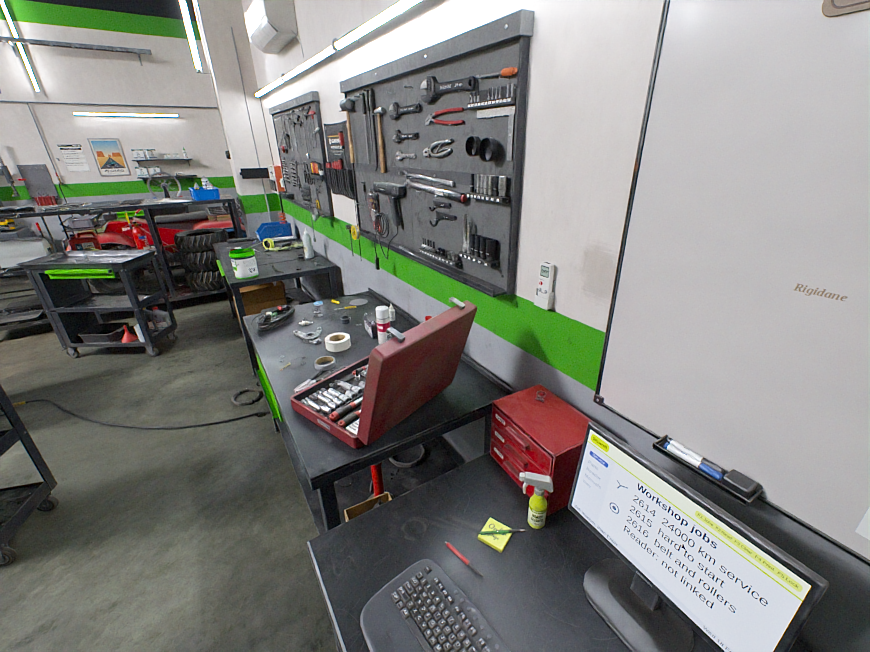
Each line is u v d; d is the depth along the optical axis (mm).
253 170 4641
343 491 1978
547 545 1114
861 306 703
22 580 1824
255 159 4684
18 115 6151
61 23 6064
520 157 1307
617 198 1060
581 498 1056
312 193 3516
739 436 926
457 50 1389
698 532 795
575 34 1055
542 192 1277
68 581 1812
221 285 4965
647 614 934
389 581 1032
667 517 848
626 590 983
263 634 1593
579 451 1155
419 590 987
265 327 2197
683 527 821
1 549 1823
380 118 2036
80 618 1670
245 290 3860
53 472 2420
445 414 1496
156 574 1827
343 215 3008
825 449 795
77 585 1794
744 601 738
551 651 886
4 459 2534
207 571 1833
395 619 939
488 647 871
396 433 1404
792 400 822
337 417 1447
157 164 7192
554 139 1189
